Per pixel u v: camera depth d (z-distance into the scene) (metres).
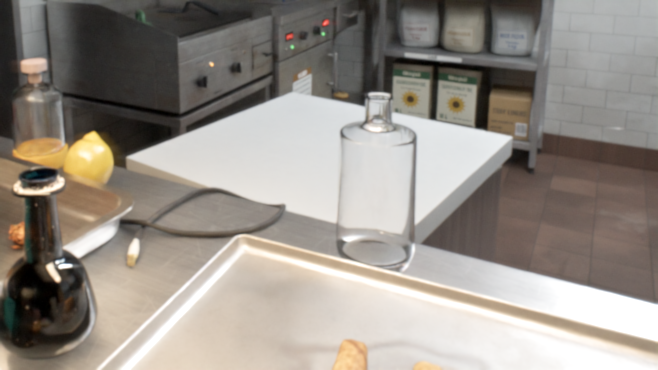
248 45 2.541
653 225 2.680
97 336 0.539
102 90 2.351
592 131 3.356
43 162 0.870
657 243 2.535
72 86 2.433
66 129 2.507
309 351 0.511
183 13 2.818
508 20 3.276
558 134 3.441
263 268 0.632
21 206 0.779
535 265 2.389
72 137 2.540
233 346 0.518
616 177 3.164
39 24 2.440
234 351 0.512
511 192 3.011
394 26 3.819
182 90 2.170
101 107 2.370
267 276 0.617
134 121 2.997
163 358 0.505
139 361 0.502
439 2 3.653
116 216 0.669
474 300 0.561
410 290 0.586
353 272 0.613
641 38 3.164
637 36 3.172
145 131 3.077
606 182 3.108
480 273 0.625
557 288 0.599
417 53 3.411
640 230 2.639
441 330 0.535
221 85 2.389
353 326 0.541
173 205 0.771
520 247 2.518
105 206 0.733
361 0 3.899
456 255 0.658
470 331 0.533
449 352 0.508
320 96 3.171
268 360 0.501
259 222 0.734
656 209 2.822
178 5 2.951
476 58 3.258
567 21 3.324
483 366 0.492
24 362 0.508
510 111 3.241
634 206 2.853
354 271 0.613
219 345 0.519
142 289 0.605
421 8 3.533
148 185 0.839
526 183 3.108
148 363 0.500
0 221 0.741
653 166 3.229
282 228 0.719
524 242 2.556
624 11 3.182
